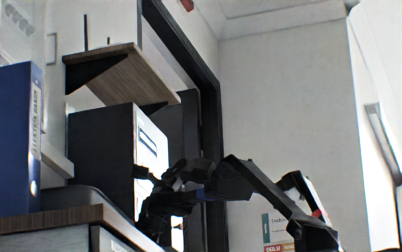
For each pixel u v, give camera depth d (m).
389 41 4.922
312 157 4.357
